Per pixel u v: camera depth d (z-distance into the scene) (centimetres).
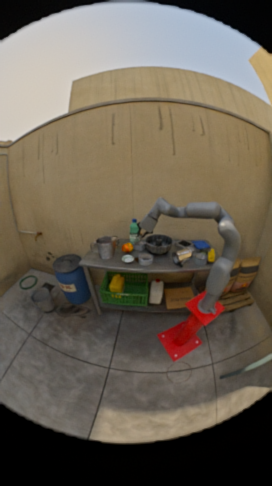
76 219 139.3
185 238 127.2
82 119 99.5
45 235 156.6
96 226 138.1
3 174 124.6
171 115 87.5
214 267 45.7
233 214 108.7
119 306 114.8
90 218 136.0
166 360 63.4
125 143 104.8
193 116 83.3
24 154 120.2
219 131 82.8
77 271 124.8
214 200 108.7
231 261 43.6
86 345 80.9
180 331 74.9
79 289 127.3
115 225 134.2
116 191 122.0
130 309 110.7
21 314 95.1
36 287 149.6
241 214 106.5
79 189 126.7
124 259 97.3
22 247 176.2
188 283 138.3
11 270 143.3
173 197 115.4
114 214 130.3
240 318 79.5
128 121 96.3
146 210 123.9
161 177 111.0
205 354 57.6
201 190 108.2
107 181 119.9
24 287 142.7
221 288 42.3
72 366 54.2
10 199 144.9
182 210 71.3
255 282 103.0
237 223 110.8
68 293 123.5
